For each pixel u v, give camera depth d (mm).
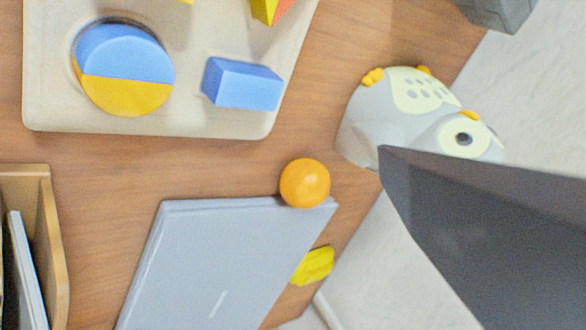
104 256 346
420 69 399
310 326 731
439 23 380
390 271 573
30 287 221
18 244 239
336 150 430
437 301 513
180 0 199
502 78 435
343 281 654
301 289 643
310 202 372
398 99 347
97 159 278
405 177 67
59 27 199
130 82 210
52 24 197
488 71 447
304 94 345
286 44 281
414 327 544
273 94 269
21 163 250
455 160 59
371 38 344
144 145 291
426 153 66
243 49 264
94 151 272
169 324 440
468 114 328
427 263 522
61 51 205
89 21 203
